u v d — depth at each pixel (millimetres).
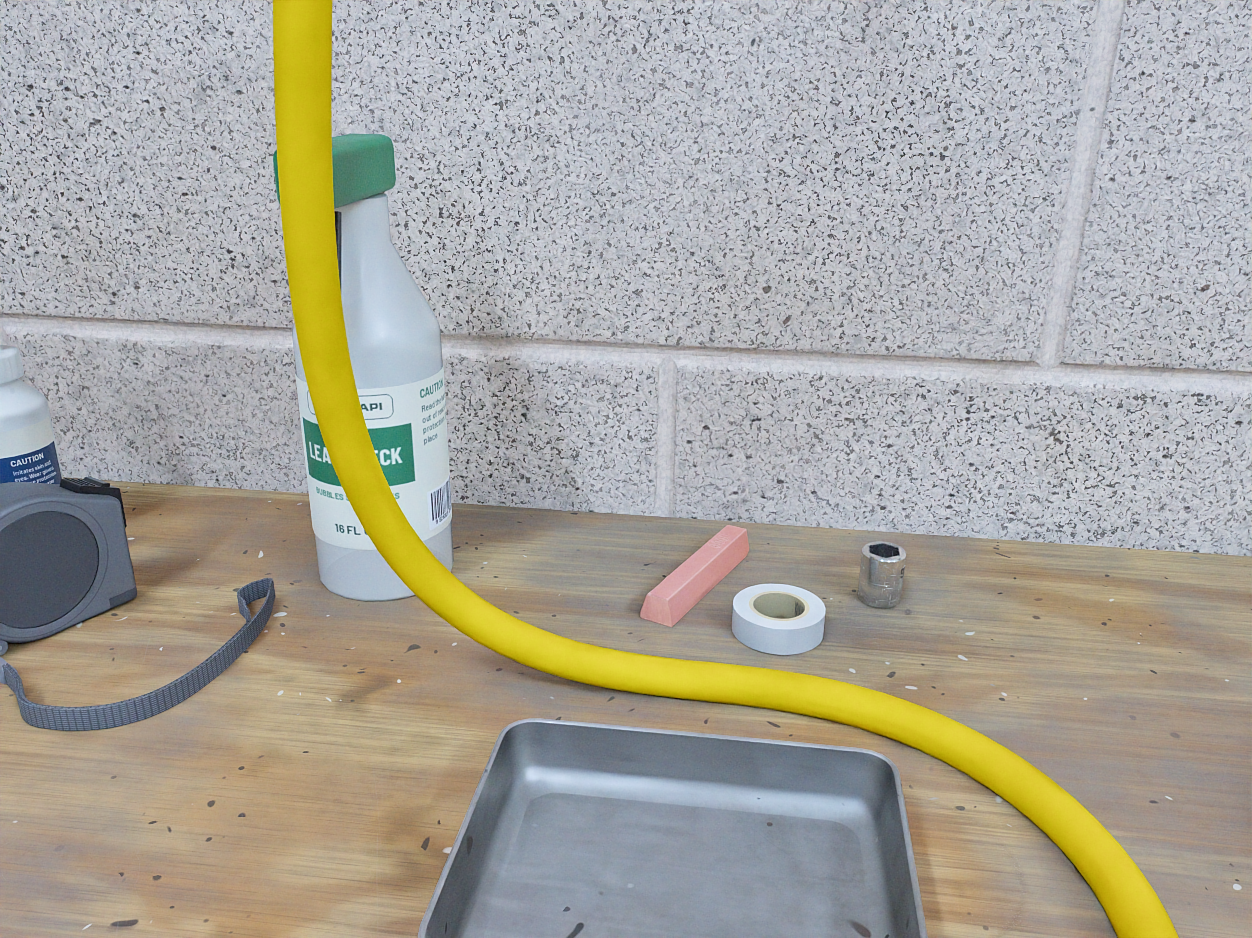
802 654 464
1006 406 561
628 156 539
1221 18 482
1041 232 526
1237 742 409
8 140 581
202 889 332
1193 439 554
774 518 603
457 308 582
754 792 369
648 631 481
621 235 555
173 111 563
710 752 370
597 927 317
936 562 550
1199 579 536
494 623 419
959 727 390
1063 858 349
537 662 424
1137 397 550
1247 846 356
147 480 650
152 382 625
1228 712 428
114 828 357
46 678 441
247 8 538
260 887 333
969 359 555
